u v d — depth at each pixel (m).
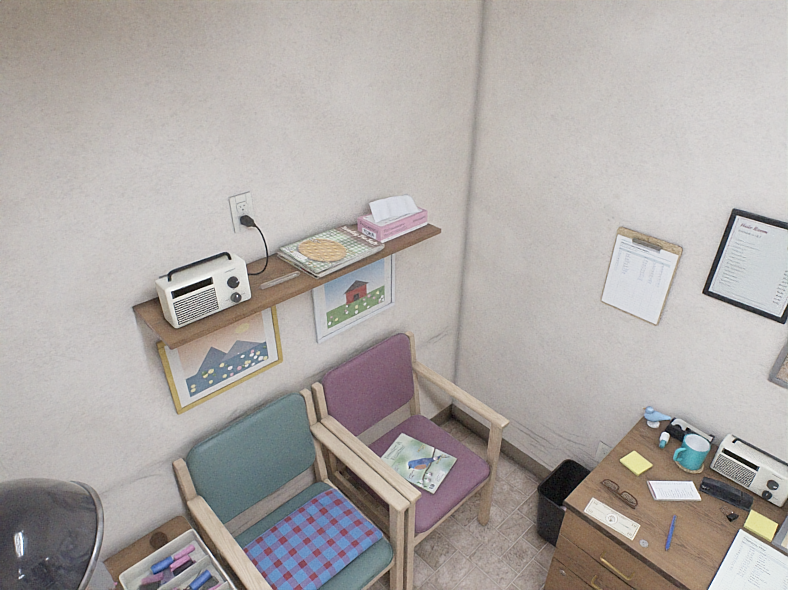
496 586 2.268
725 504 1.735
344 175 1.833
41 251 1.282
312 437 2.127
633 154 1.775
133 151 1.335
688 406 1.974
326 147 1.735
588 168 1.910
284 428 1.990
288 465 2.053
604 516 1.694
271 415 1.942
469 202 2.381
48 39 1.128
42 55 1.132
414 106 1.929
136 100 1.293
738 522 1.680
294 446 2.048
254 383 1.932
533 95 1.959
